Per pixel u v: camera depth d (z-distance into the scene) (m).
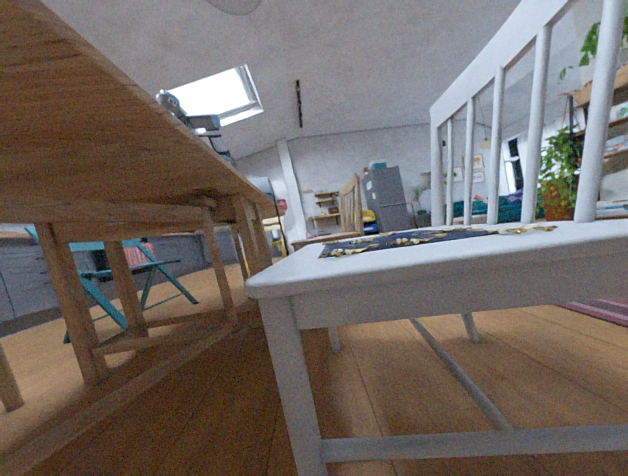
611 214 1.576
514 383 0.387
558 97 3.308
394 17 1.912
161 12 1.427
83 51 0.141
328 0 1.687
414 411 0.362
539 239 0.159
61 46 0.134
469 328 0.524
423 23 2.016
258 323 0.636
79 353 0.583
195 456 0.341
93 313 1.477
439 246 0.198
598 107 0.195
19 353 0.921
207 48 1.773
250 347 0.667
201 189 0.501
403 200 3.553
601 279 0.152
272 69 2.245
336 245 0.382
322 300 0.174
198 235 3.423
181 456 0.345
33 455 0.254
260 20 1.725
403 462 0.288
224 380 0.523
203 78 2.027
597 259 0.151
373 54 2.295
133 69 1.703
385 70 2.566
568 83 3.056
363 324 0.706
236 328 0.571
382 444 0.185
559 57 2.759
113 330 1.039
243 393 0.467
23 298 1.269
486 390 0.381
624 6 0.181
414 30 2.076
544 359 0.434
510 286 0.159
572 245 0.143
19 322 1.266
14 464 0.242
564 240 0.146
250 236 0.613
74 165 0.292
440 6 1.875
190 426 0.401
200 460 0.333
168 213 0.462
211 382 0.523
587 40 1.546
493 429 0.313
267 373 0.524
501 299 0.160
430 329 0.612
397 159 4.196
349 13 1.815
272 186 3.986
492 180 0.328
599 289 0.153
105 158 0.286
